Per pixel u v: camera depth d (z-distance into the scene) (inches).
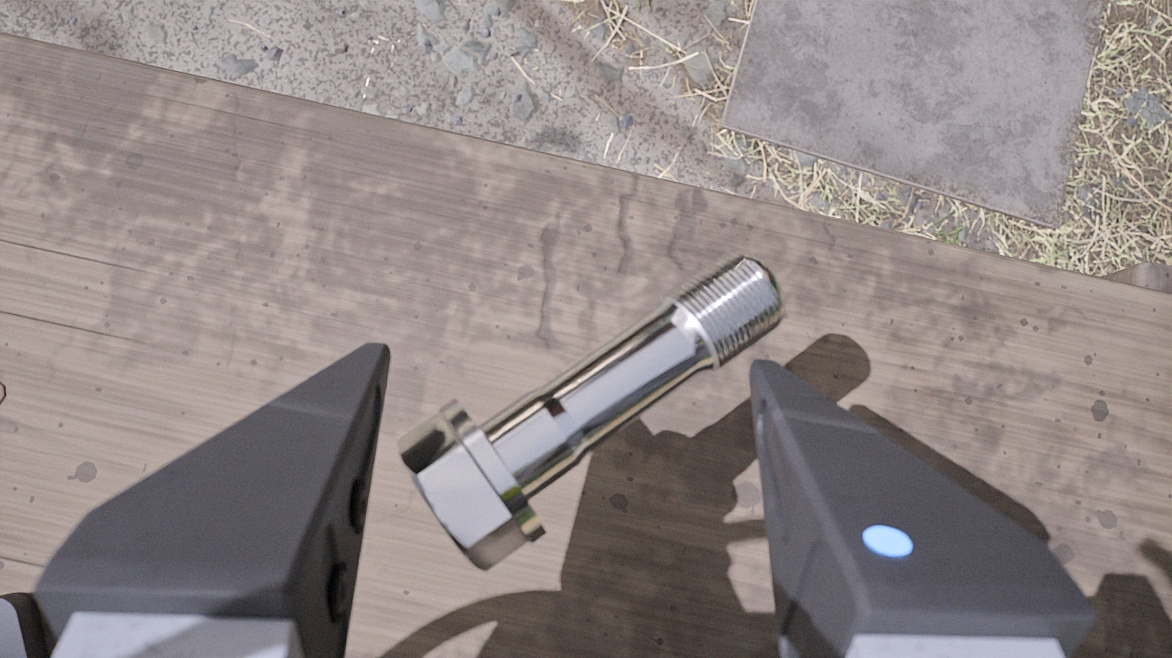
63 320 9.01
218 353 9.06
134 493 4.12
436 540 8.89
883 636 3.84
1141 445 9.49
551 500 9.02
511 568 8.89
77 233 9.16
